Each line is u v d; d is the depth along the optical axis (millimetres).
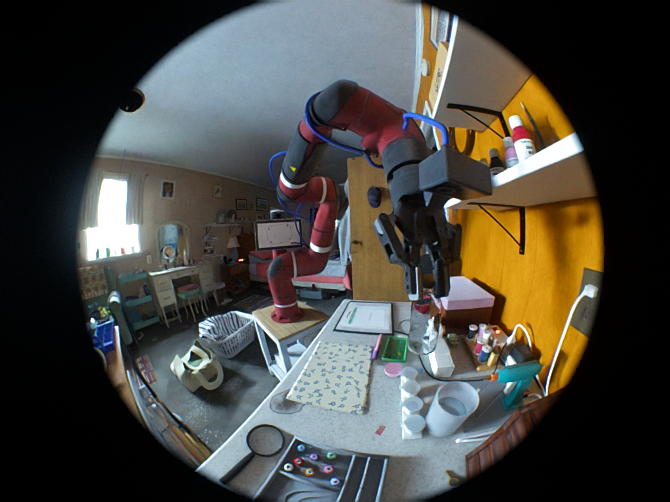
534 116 110
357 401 233
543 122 94
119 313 561
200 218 2163
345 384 282
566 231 117
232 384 808
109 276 611
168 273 1367
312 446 134
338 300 2516
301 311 932
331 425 181
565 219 117
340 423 185
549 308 153
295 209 4639
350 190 1950
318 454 120
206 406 536
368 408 215
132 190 906
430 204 168
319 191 562
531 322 204
